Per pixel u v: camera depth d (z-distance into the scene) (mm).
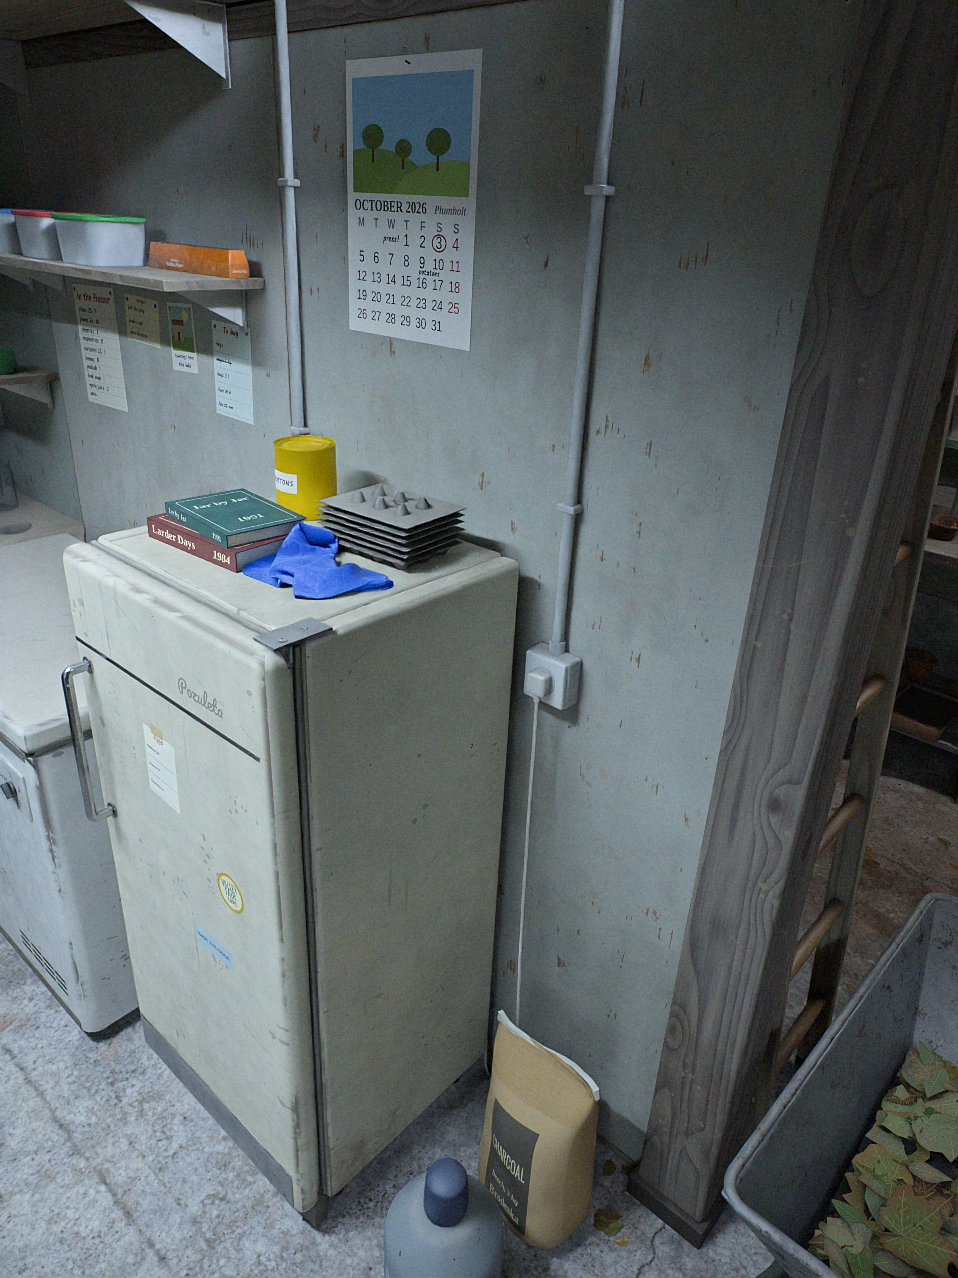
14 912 2064
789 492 1113
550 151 1239
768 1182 1253
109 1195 1699
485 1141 1656
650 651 1381
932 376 1038
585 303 1247
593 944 1675
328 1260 1612
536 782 1647
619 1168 1794
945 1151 1400
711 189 1106
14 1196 1689
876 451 1028
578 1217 1621
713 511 1236
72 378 2409
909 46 891
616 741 1484
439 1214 1380
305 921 1328
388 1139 1730
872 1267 1237
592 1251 1647
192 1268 1589
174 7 1524
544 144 1242
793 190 1042
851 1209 1306
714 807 1338
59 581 2231
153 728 1372
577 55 1171
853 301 996
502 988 1915
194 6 1548
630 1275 1612
